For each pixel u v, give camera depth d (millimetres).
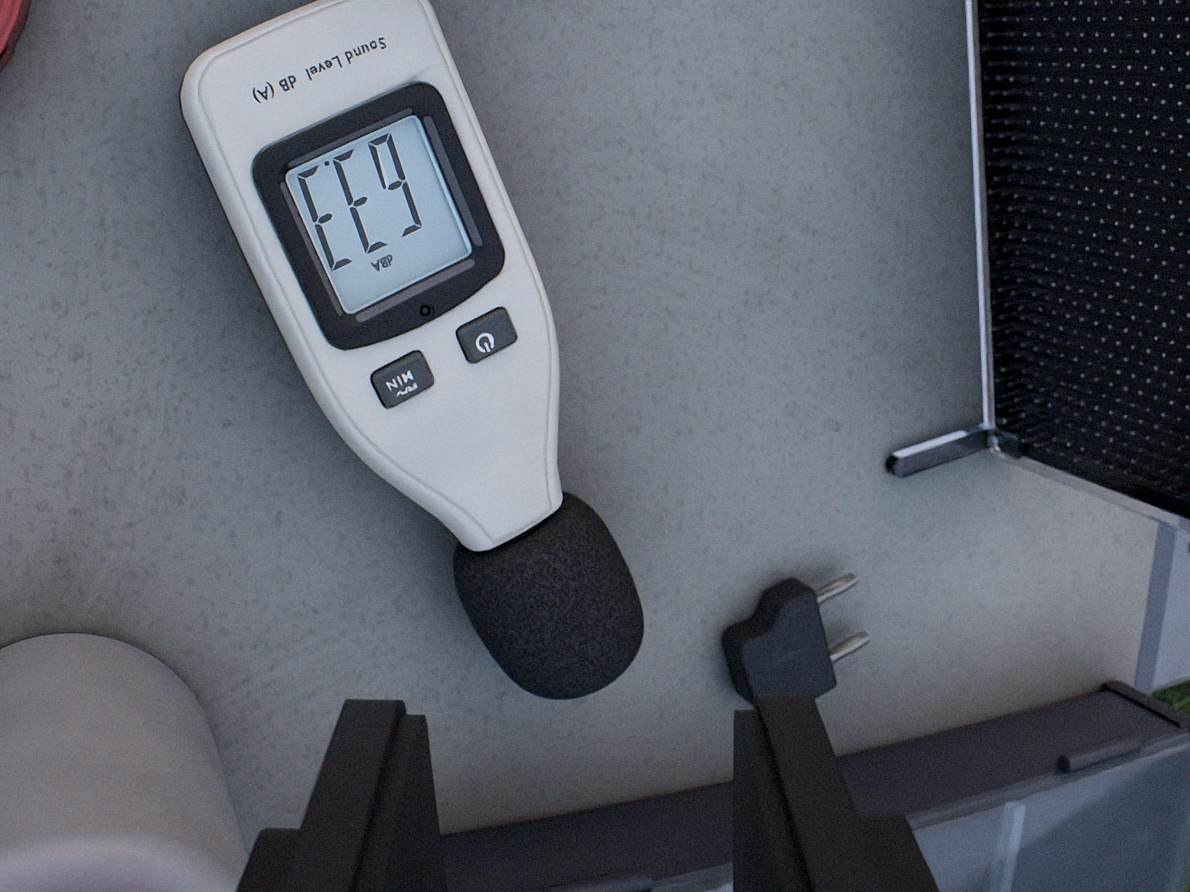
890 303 310
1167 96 263
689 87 263
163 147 196
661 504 280
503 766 265
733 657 293
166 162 197
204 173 202
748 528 296
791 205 286
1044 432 316
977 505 344
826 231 293
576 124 248
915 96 302
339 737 90
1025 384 324
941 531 337
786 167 283
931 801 307
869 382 311
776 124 279
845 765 321
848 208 296
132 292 197
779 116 279
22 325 185
